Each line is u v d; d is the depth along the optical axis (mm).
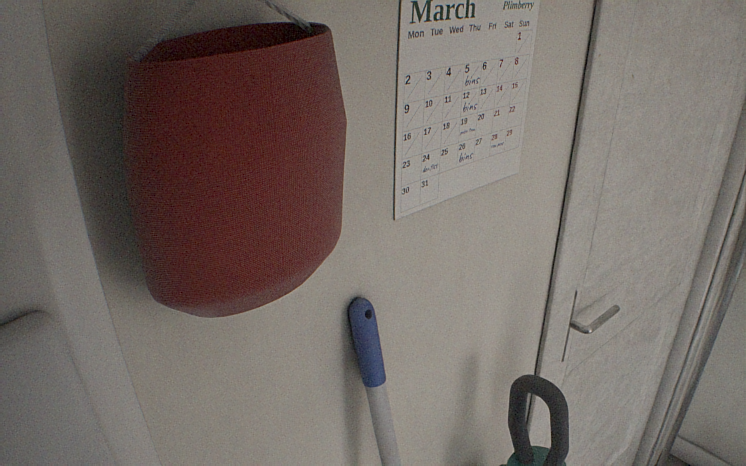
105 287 413
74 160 349
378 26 494
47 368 136
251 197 380
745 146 1526
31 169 120
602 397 1649
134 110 316
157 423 511
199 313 424
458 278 784
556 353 1105
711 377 2171
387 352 740
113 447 175
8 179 115
